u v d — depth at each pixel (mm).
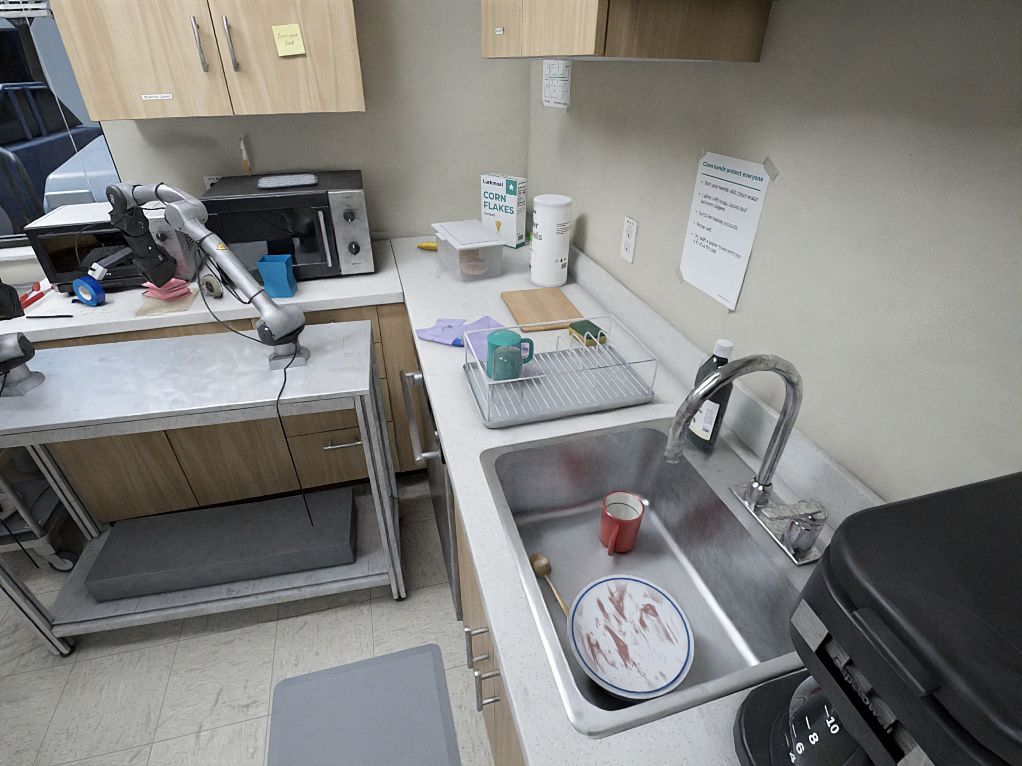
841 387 798
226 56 1422
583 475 1065
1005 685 286
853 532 387
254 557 1538
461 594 1412
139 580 1487
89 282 1490
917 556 367
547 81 1791
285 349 1291
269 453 1864
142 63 1375
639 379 1178
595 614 816
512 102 1991
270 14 1399
